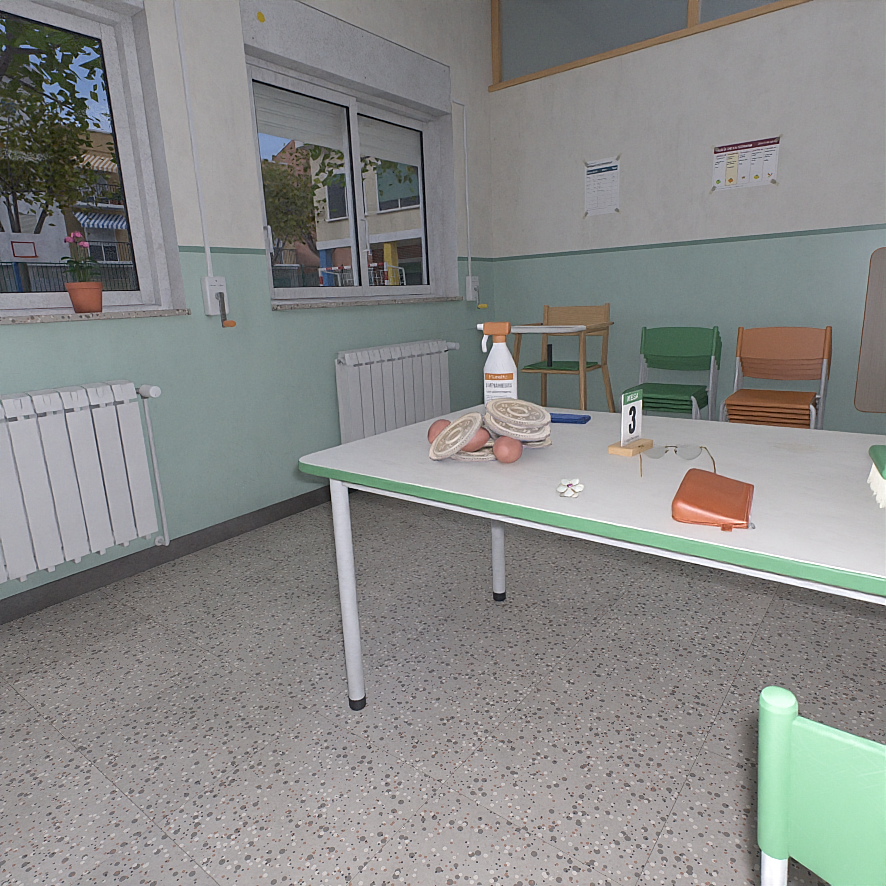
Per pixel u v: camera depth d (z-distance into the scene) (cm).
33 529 192.5
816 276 295.0
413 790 124.3
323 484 304.1
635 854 108.2
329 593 209.7
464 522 269.8
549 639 176.1
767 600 192.4
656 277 340.7
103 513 208.9
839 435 135.2
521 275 391.6
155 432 233.5
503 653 170.2
